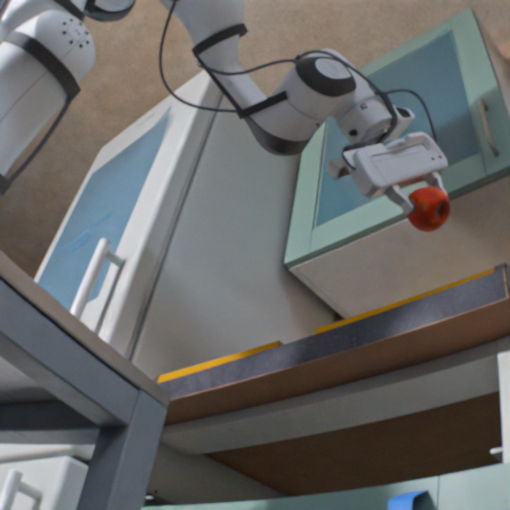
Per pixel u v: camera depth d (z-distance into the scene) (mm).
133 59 2137
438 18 1791
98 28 2045
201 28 886
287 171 1592
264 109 920
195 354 1093
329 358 644
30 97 608
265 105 903
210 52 911
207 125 1406
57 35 600
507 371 532
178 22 1983
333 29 1907
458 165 1133
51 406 549
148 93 2256
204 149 1346
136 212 1211
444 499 476
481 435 746
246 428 790
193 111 1373
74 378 433
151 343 1022
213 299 1186
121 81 2227
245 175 1431
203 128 1369
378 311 702
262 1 1869
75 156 2591
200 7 863
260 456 920
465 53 1350
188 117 1365
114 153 1666
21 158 2655
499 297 522
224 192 1341
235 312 1223
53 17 607
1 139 585
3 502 739
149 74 2183
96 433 503
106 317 999
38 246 3183
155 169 1296
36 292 418
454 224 1168
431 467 860
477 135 1150
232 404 778
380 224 1212
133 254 1083
